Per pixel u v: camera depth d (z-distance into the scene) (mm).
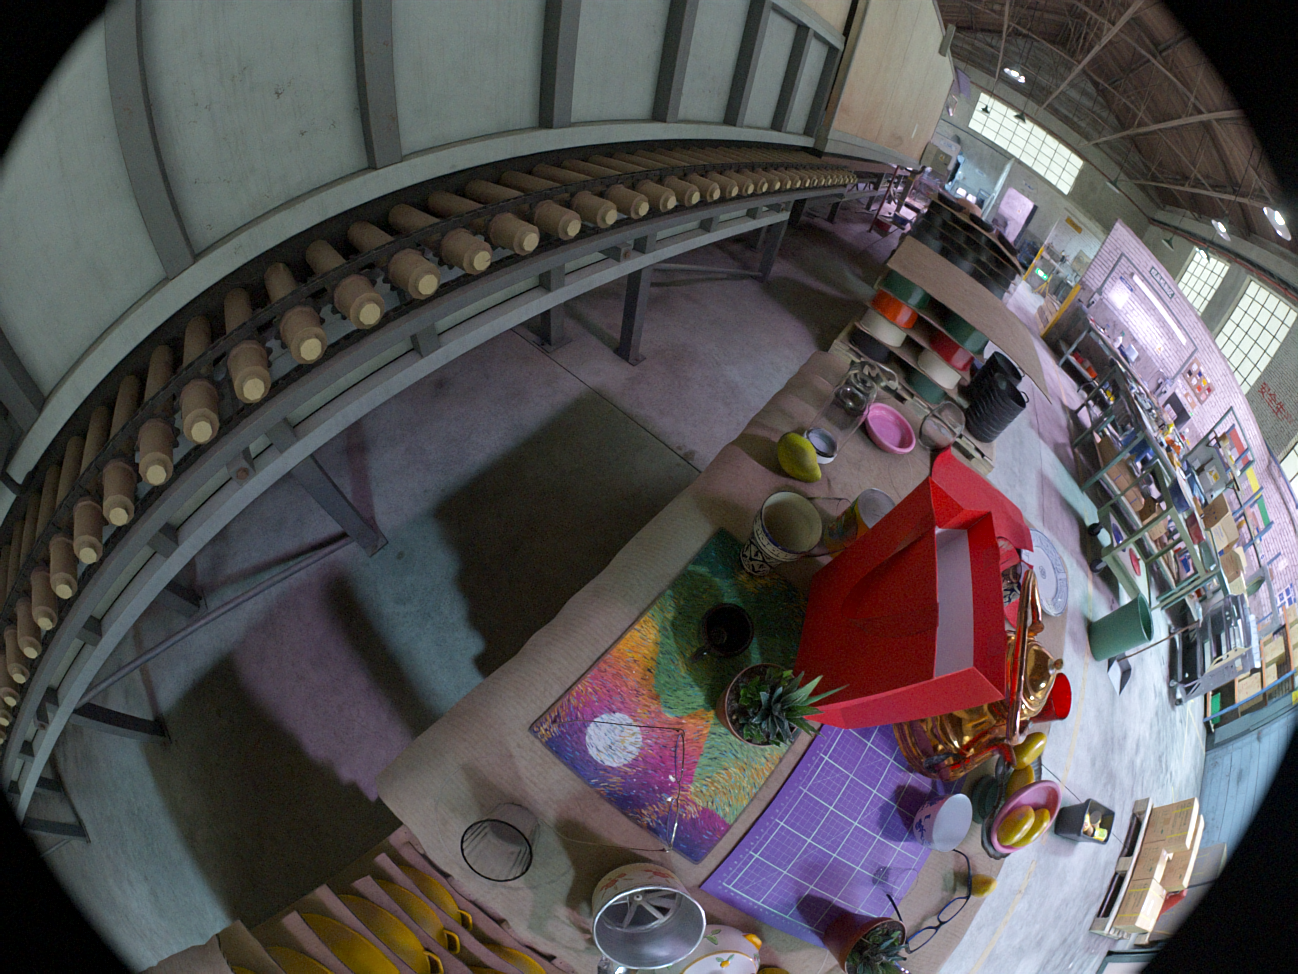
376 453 1428
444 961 326
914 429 749
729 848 324
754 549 476
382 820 738
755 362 2003
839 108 1488
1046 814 211
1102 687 1065
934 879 266
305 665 944
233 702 783
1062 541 1638
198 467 382
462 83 558
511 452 1511
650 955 201
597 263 1331
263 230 436
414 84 488
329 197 505
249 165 354
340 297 464
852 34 1064
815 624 455
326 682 935
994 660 238
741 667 453
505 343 1859
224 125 255
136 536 296
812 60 1205
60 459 212
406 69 448
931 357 1727
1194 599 1098
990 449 1740
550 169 824
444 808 316
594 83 773
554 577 1265
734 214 1791
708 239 1663
